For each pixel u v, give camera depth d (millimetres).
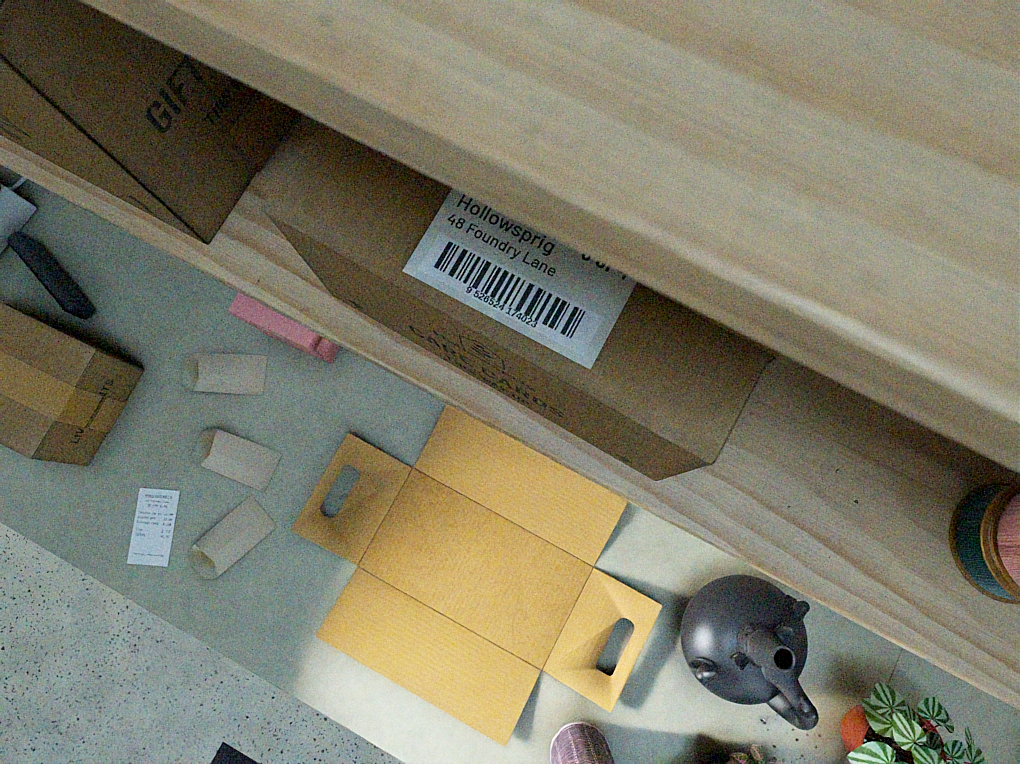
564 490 968
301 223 319
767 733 927
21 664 1802
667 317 310
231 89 399
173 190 396
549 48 109
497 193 116
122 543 977
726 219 104
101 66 313
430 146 113
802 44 109
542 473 971
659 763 920
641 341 307
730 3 111
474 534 974
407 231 318
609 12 110
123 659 1803
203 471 995
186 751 1761
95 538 978
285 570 969
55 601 1831
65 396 894
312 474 994
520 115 107
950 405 104
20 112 351
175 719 1775
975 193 104
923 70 108
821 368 115
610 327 307
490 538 973
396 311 374
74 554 974
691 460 314
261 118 436
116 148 344
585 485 965
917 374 101
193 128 386
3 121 406
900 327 101
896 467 425
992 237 103
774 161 105
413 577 964
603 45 109
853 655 945
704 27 110
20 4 267
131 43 322
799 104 107
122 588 965
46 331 912
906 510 420
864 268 102
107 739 1767
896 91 108
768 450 427
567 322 308
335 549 962
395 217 319
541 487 972
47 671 1798
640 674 941
